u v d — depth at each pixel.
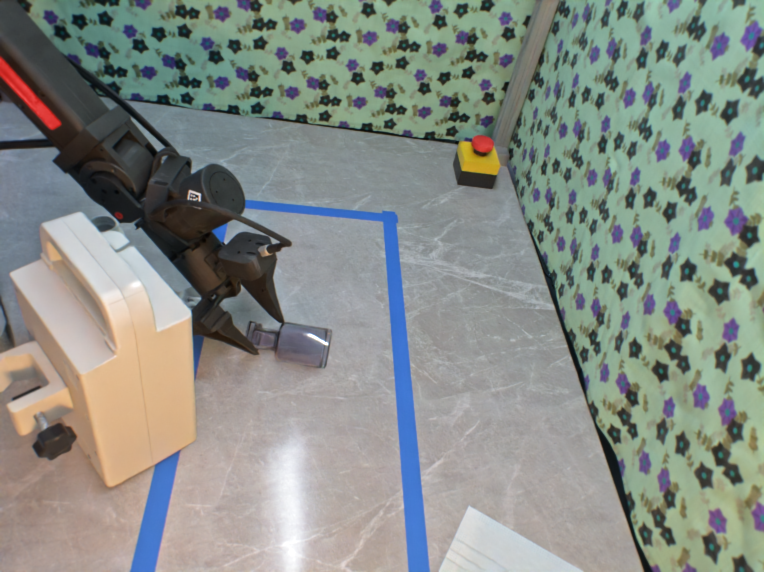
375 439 0.738
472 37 1.135
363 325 0.864
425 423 0.767
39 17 1.054
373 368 0.814
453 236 1.048
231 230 0.953
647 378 0.726
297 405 0.751
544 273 1.150
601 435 0.976
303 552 0.628
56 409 0.570
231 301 0.850
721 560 0.588
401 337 0.862
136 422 0.594
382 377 0.806
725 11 0.645
